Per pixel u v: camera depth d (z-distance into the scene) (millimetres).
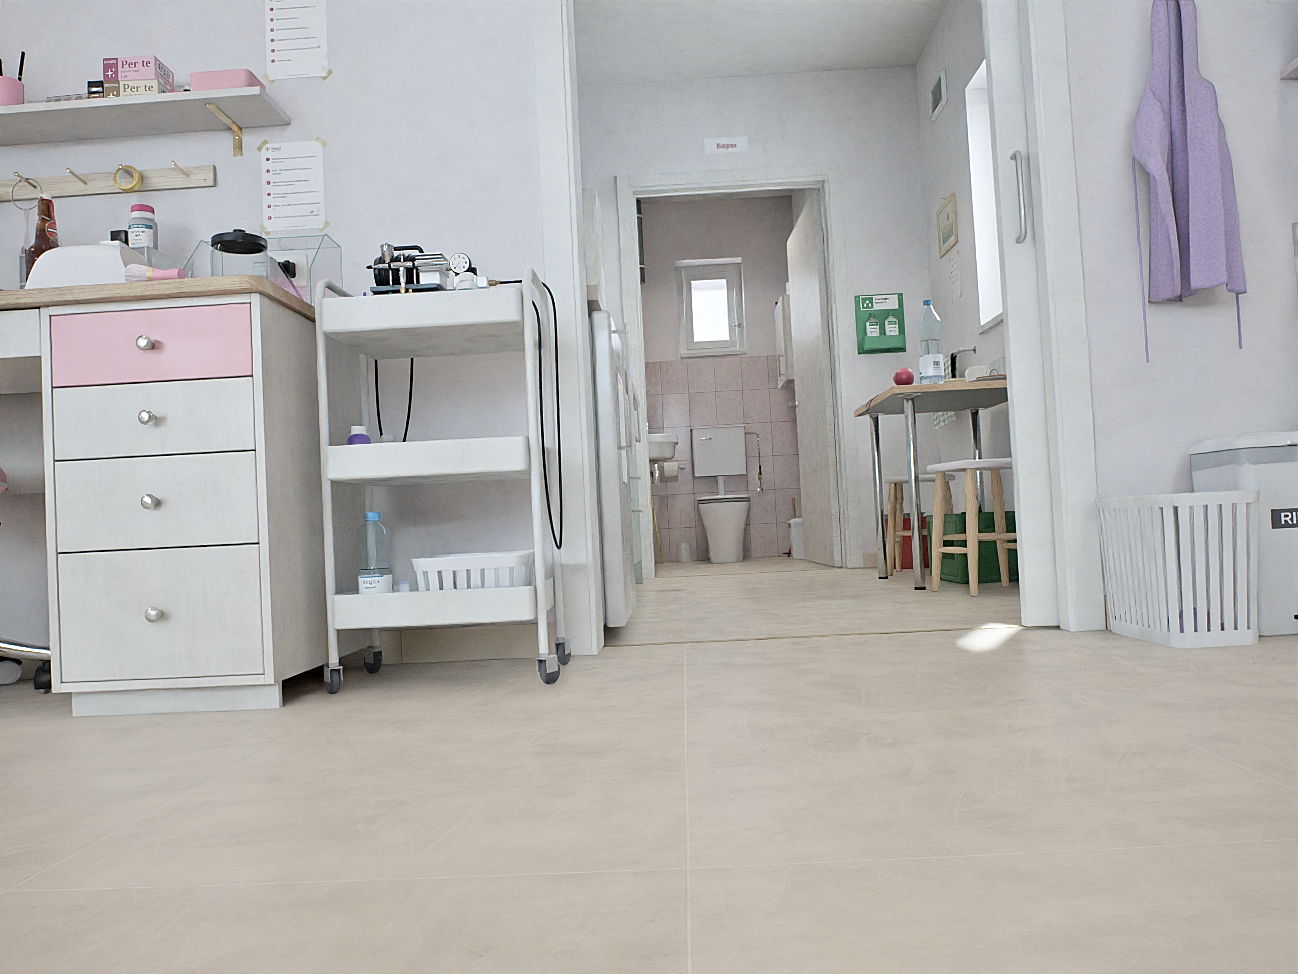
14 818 1072
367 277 2269
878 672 1777
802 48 4971
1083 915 684
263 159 2284
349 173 2278
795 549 6632
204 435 1691
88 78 2304
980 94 4396
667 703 1580
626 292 5221
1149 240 2218
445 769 1210
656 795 1048
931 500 5152
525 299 1839
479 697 1727
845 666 1867
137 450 1694
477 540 2243
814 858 830
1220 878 735
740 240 7256
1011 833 865
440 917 742
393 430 2257
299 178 2280
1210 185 2126
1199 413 2203
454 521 2246
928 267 5189
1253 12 2226
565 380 2236
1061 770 1061
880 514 4214
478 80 2275
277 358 1760
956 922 685
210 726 1571
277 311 1770
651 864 836
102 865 899
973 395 3739
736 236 7258
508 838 926
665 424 7225
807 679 1742
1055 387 2206
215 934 728
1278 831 829
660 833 919
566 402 2234
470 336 1935
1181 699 1396
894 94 5223
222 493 1687
